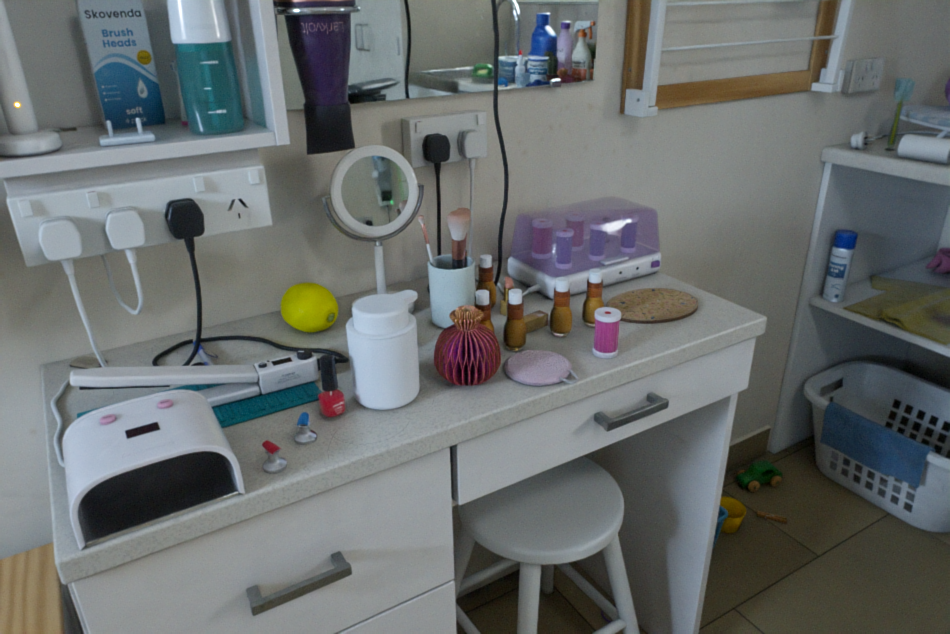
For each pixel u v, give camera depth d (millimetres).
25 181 740
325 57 825
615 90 1317
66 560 631
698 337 1006
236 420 825
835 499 1886
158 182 796
